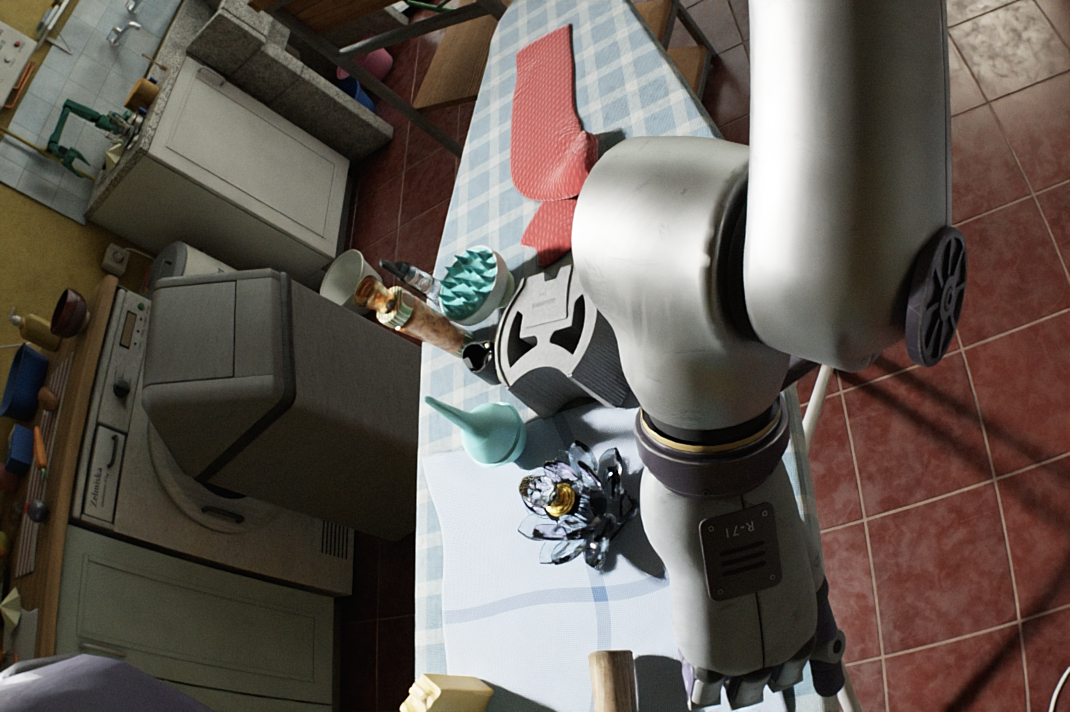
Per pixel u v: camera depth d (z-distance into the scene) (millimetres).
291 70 2488
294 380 1480
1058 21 1310
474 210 837
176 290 1537
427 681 558
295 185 2549
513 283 734
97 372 1633
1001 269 1273
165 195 2240
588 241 276
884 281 205
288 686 1761
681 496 324
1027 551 1075
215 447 1510
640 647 528
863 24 181
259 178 2419
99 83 2442
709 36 1987
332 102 2643
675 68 733
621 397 613
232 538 1796
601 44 811
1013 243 1270
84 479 1512
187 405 1389
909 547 1221
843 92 190
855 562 1276
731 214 239
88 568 1443
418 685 558
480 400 724
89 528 1528
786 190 210
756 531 321
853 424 1376
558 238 731
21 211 2079
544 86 838
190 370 1417
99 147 2393
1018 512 1110
